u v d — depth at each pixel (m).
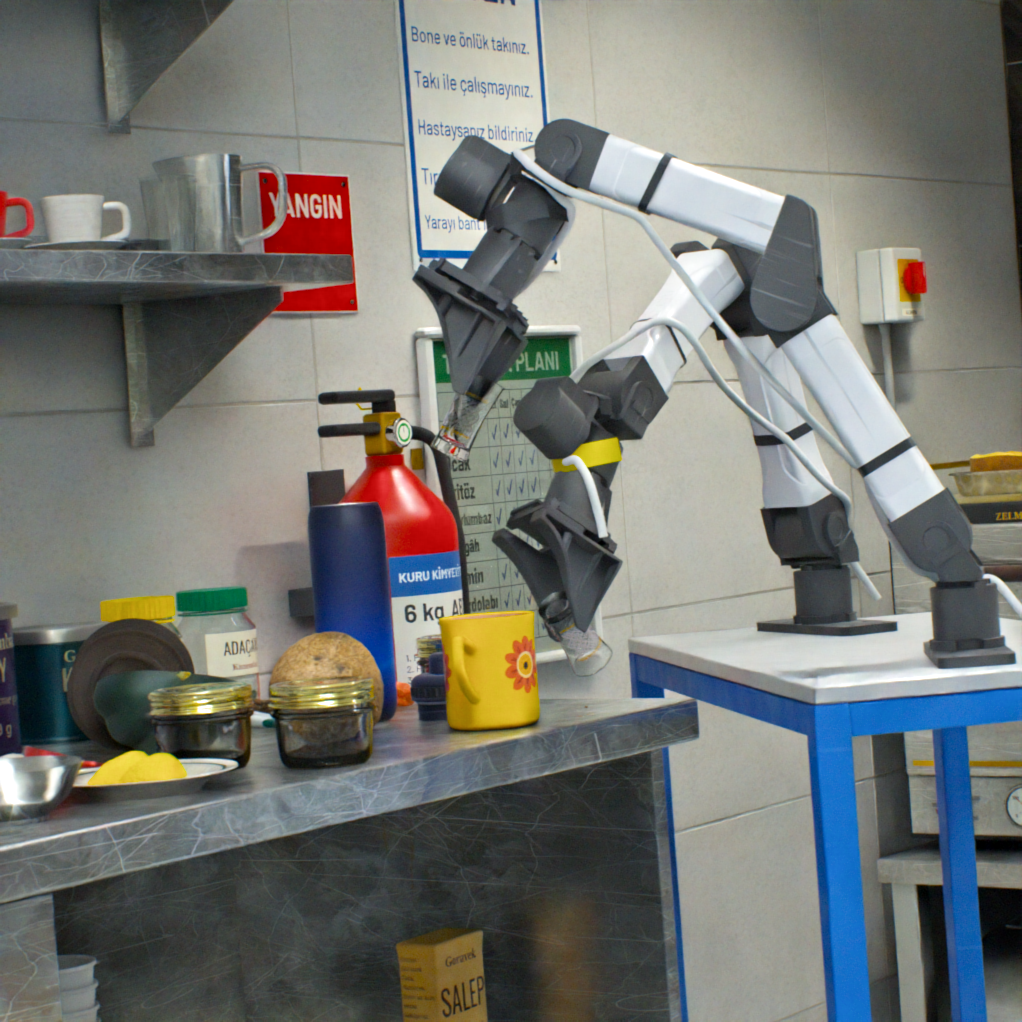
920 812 4.059
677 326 2.863
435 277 2.639
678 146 3.828
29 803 2.049
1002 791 3.979
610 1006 2.730
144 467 2.968
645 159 2.633
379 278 3.298
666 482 3.765
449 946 2.708
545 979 2.775
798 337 2.604
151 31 2.907
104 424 2.924
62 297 2.752
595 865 2.731
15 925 1.992
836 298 4.152
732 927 3.843
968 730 3.971
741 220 2.617
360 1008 2.922
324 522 2.635
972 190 4.518
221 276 2.709
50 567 2.852
